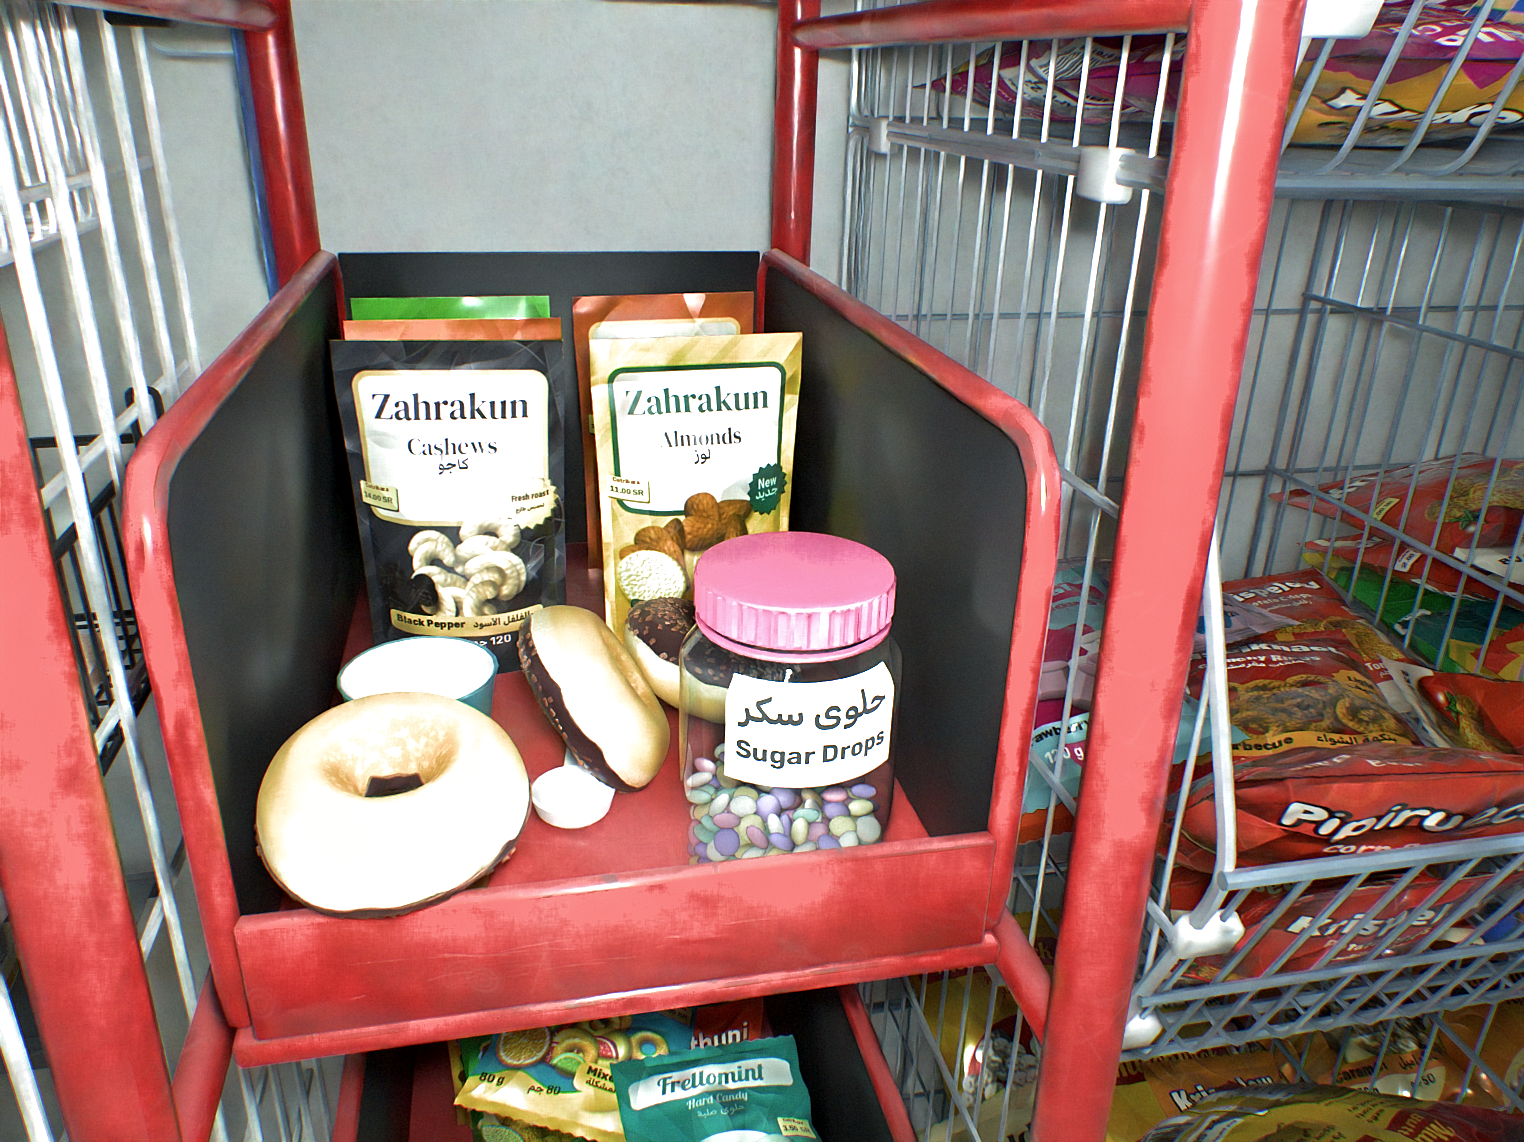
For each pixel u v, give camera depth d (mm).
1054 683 669
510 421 592
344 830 364
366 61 772
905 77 850
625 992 417
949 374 440
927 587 488
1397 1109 675
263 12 606
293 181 687
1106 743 367
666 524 619
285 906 453
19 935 299
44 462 830
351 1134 562
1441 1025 729
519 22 782
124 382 820
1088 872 384
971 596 441
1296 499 945
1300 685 682
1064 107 656
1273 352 1009
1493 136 636
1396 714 659
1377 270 998
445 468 589
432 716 412
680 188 848
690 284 752
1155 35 564
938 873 423
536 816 512
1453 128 447
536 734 575
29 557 269
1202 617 771
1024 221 913
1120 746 364
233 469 420
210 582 380
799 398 685
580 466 786
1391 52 353
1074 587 760
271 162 681
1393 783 419
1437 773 410
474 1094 641
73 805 290
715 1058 662
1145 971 463
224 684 389
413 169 805
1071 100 642
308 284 585
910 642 514
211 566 382
